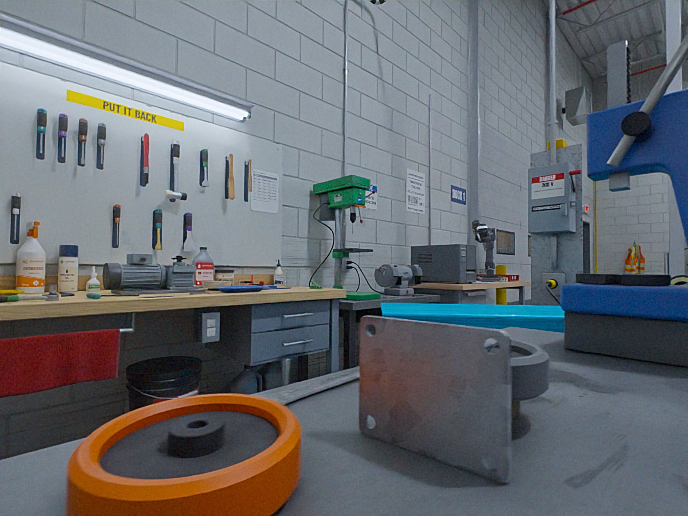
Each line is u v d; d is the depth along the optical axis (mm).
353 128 2845
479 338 232
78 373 1129
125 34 1751
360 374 289
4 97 1433
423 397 255
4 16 1362
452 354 243
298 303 1756
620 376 449
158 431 233
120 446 213
